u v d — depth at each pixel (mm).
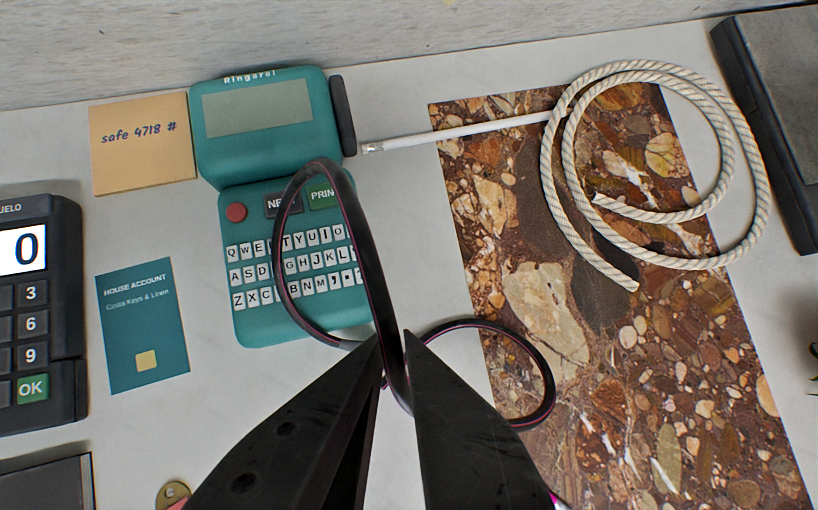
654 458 289
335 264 274
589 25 362
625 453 289
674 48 370
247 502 67
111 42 284
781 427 298
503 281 312
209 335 294
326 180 289
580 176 335
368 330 300
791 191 324
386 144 326
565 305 310
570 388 297
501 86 352
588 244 322
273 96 283
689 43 372
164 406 282
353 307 270
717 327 312
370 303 122
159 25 278
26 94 316
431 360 109
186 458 275
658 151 344
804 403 304
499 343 301
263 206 282
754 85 339
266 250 275
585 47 365
